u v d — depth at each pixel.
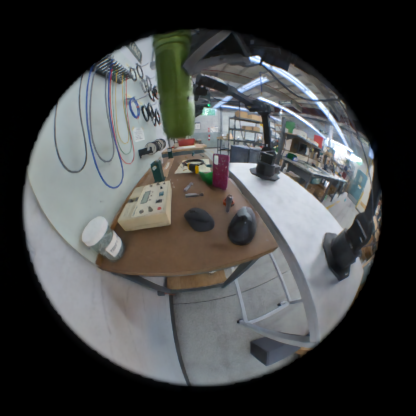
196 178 0.559
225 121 5.538
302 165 1.054
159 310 0.434
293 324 0.290
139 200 0.319
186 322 0.546
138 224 0.271
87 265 0.144
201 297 0.748
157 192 0.352
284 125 1.028
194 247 0.249
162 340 0.248
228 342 0.355
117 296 0.204
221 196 0.415
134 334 0.140
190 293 0.781
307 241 0.209
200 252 0.238
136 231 0.288
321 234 0.211
